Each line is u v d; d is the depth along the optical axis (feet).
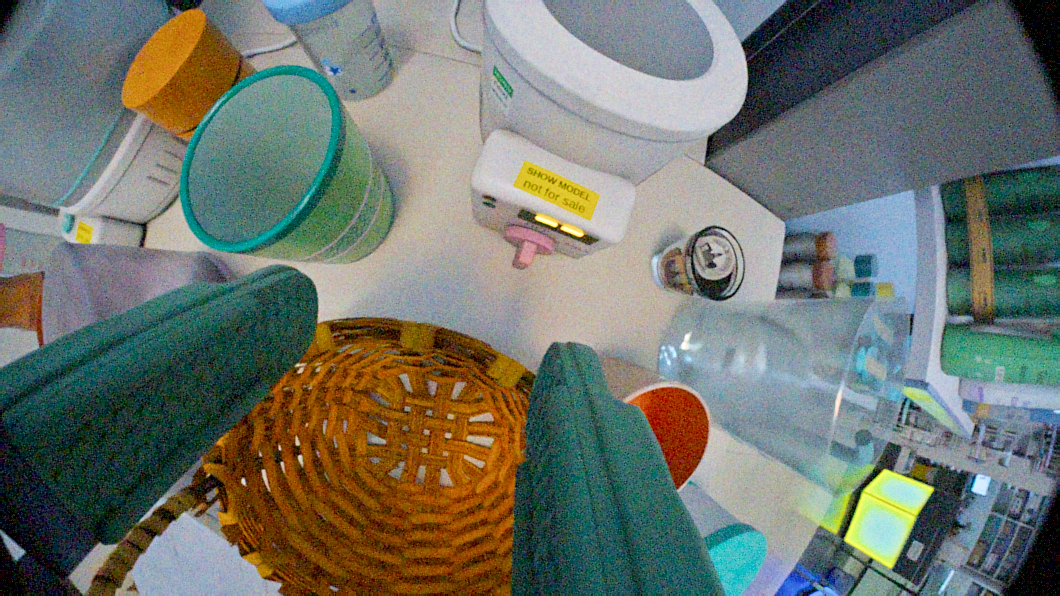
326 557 0.390
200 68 0.300
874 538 3.700
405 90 0.666
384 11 0.656
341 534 0.461
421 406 0.658
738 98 0.311
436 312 0.672
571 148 0.408
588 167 0.449
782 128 0.495
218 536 0.474
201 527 0.463
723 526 0.464
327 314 0.640
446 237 0.676
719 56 0.311
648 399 0.703
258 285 0.171
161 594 0.389
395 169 0.663
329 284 0.642
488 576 0.442
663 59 0.443
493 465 0.654
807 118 0.426
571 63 0.281
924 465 5.825
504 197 0.447
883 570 4.559
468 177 0.684
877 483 4.610
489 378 0.604
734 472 4.092
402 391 0.652
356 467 0.600
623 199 0.458
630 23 0.428
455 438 0.668
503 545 0.497
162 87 0.256
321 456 0.520
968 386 0.347
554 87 0.302
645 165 0.430
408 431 0.654
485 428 0.671
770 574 4.381
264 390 0.178
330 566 0.381
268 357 0.191
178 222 0.576
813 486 4.474
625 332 0.724
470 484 0.657
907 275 0.938
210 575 0.451
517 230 0.556
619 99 0.288
